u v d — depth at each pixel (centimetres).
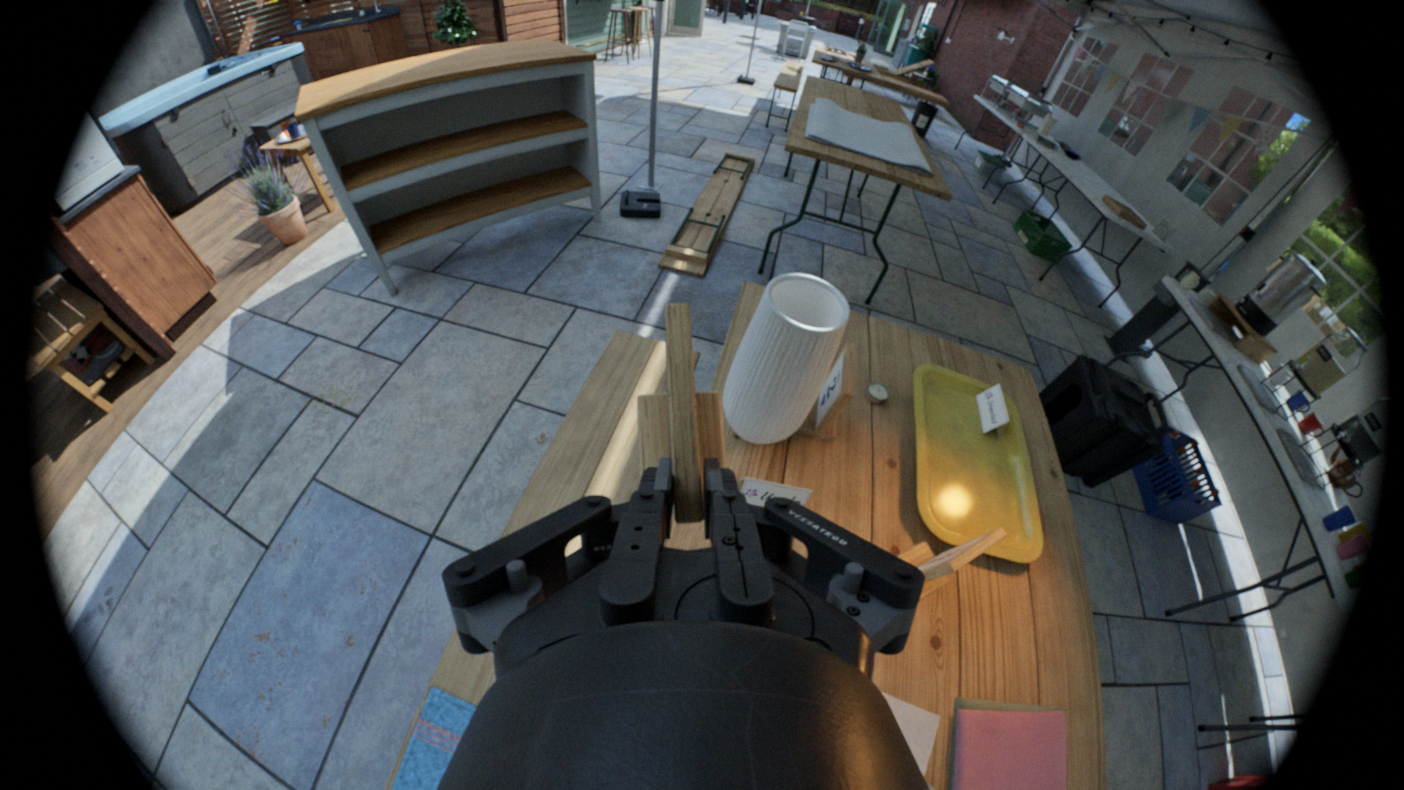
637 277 192.5
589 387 94.3
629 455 85.1
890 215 280.5
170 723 54.2
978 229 300.1
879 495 55.1
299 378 131.4
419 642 90.2
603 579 8.1
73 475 79.2
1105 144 285.3
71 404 94.2
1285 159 117.2
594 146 181.7
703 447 28.1
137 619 65.6
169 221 110.8
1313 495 71.6
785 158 318.7
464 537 109.9
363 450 119.7
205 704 61.8
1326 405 98.7
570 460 82.4
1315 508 67.9
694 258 200.6
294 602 86.9
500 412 137.5
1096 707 37.9
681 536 48.1
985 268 257.4
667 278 195.0
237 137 213.1
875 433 61.7
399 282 170.9
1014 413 66.4
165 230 110.0
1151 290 230.2
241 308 148.3
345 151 127.7
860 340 74.6
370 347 145.9
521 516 73.7
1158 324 194.3
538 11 325.3
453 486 118.6
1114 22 254.7
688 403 16.6
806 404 47.1
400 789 42.2
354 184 121.4
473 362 148.9
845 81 632.3
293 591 88.6
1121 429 123.9
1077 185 226.7
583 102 164.4
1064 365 204.7
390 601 94.6
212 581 81.8
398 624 91.6
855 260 231.1
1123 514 145.5
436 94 120.3
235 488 100.7
